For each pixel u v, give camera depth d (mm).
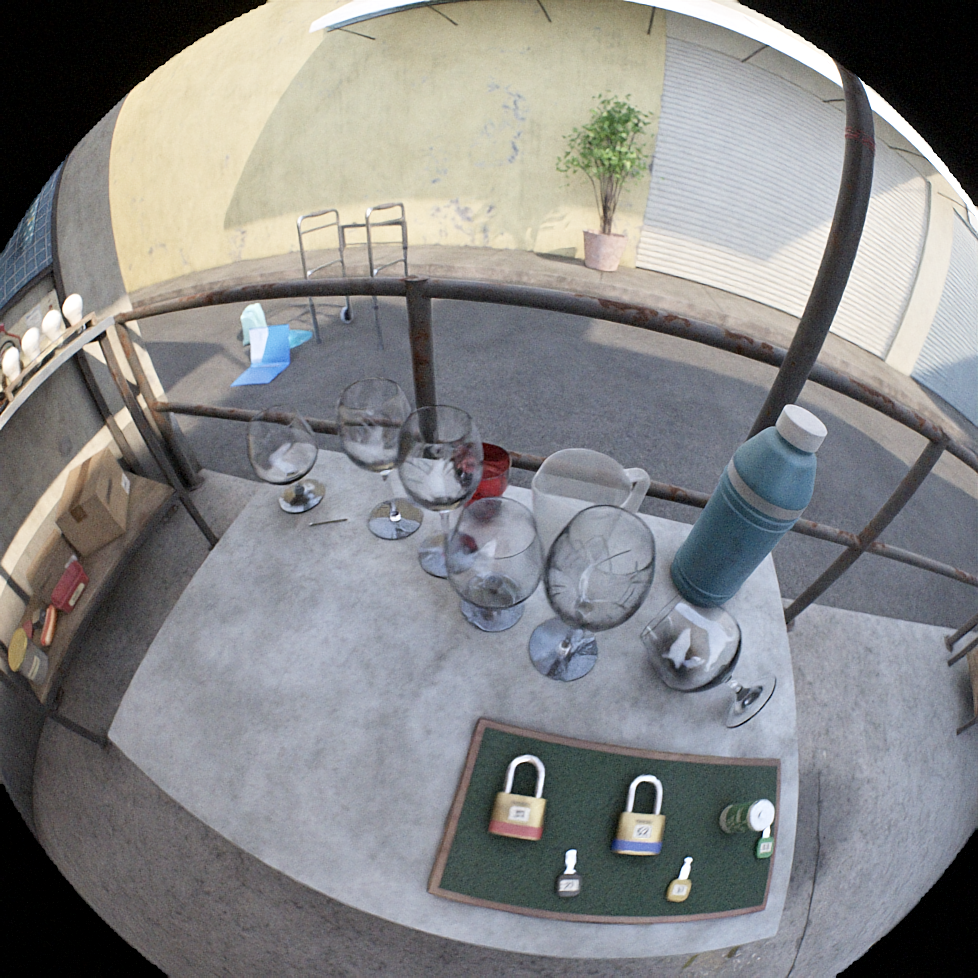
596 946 225
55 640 547
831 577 878
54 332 401
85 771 548
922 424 493
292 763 341
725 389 2149
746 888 239
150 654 391
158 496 909
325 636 449
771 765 338
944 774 558
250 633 439
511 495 627
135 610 971
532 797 322
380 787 338
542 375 2044
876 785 658
